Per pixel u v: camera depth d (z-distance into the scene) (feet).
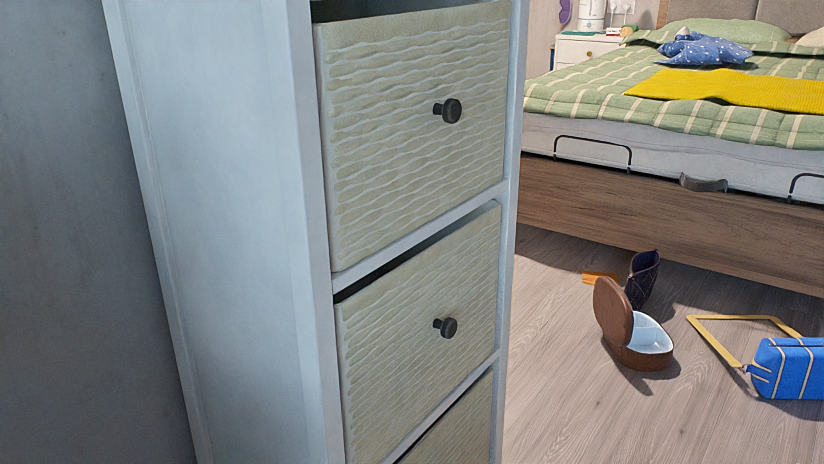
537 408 4.853
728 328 5.852
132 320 2.725
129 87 2.318
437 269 2.772
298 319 2.166
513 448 4.461
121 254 2.607
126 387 2.779
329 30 1.870
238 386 2.669
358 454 2.579
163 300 2.833
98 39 2.325
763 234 5.829
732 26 10.023
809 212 5.534
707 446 4.452
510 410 4.836
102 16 2.317
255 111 1.973
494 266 3.265
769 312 6.103
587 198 6.792
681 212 6.224
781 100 6.137
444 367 3.045
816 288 5.711
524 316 6.099
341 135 2.034
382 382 2.602
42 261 2.346
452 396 3.183
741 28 9.890
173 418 3.041
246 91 1.967
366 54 2.032
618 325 5.167
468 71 2.596
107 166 2.468
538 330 5.867
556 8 13.202
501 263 3.347
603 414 4.779
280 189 2.032
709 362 5.369
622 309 5.080
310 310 2.105
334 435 2.376
